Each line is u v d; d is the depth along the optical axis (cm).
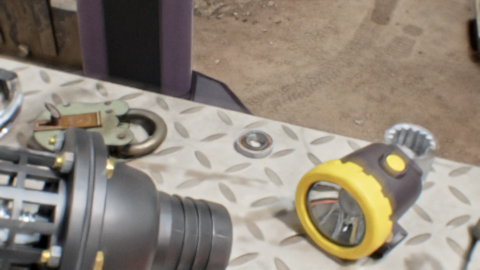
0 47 203.4
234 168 49.2
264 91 199.4
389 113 195.1
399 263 42.9
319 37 228.7
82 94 55.2
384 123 191.0
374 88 205.1
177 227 36.0
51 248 30.5
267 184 48.0
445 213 46.9
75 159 32.0
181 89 147.9
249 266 41.8
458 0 261.2
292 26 233.3
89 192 31.2
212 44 219.0
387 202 39.3
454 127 191.9
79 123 48.3
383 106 197.7
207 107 55.0
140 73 144.3
